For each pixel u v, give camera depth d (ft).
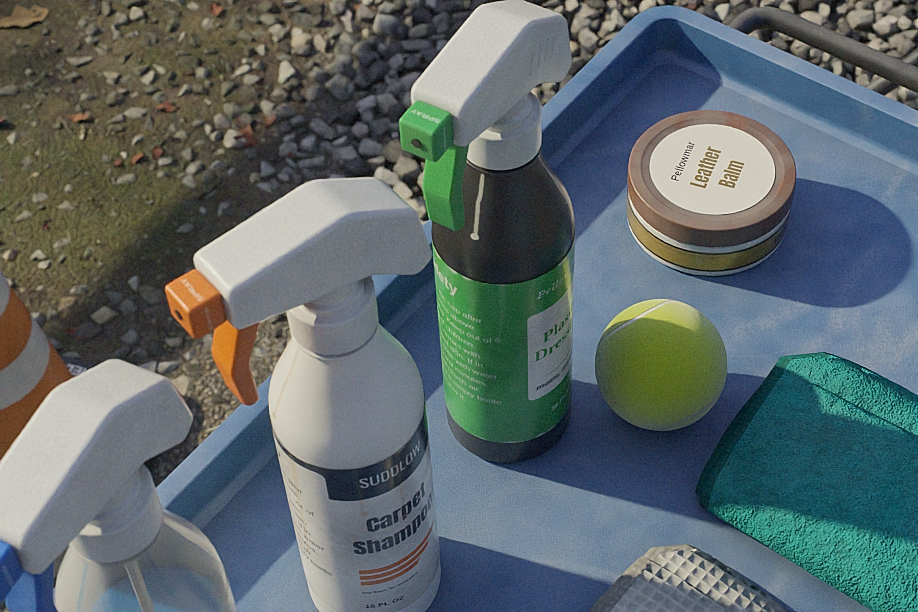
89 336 6.439
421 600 2.503
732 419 2.758
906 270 2.947
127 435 1.784
